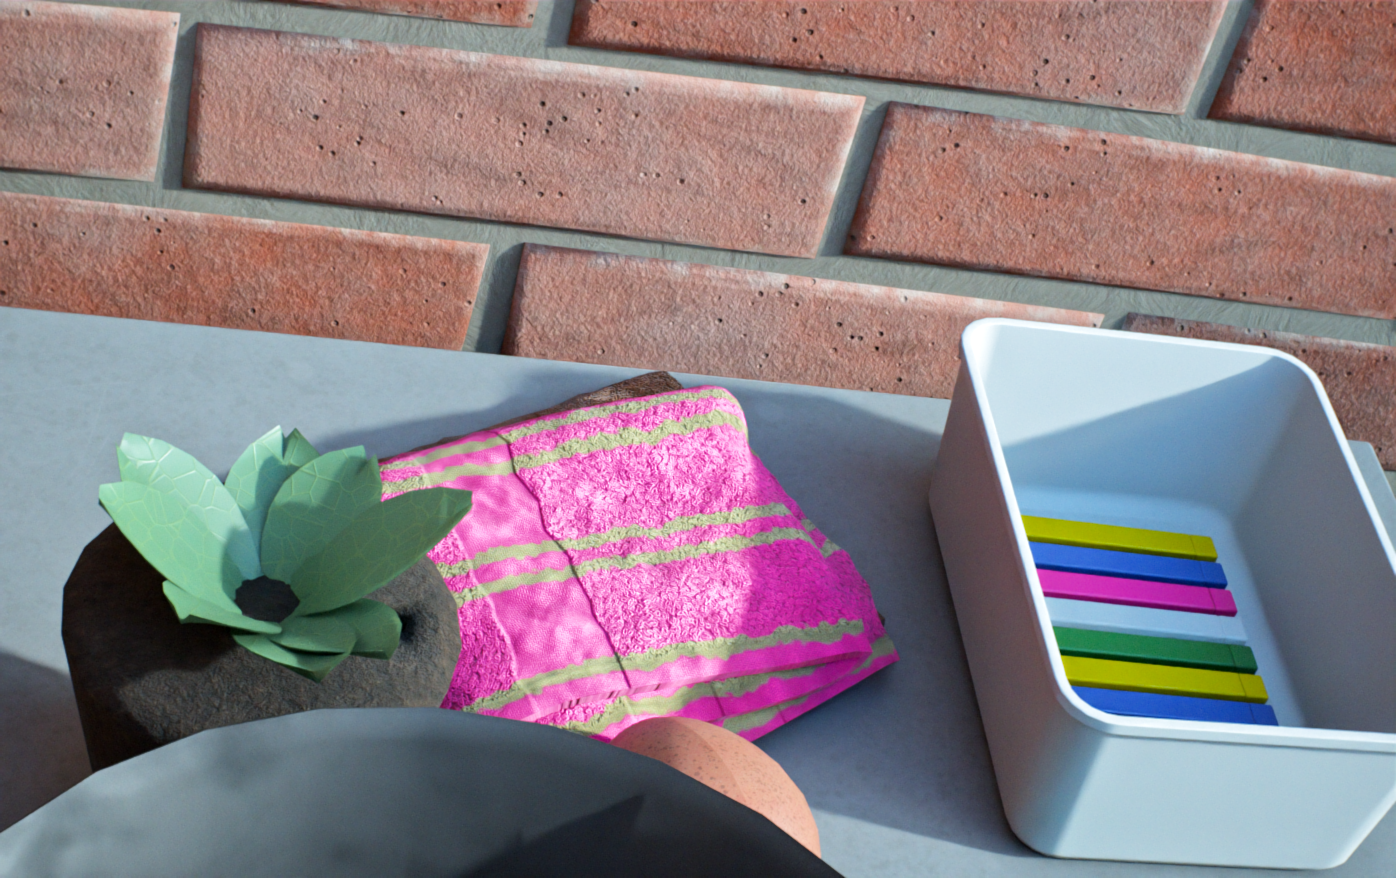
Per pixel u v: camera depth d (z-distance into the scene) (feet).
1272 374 2.629
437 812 1.761
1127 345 2.585
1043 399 2.619
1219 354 2.608
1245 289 2.889
